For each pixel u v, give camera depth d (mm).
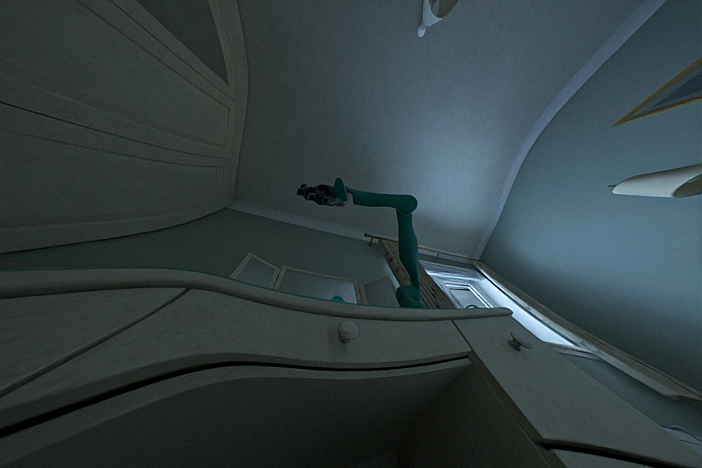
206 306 192
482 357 257
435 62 1402
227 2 1056
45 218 658
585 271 1319
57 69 641
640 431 264
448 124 1680
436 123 1659
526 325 1408
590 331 1271
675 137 1280
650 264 1181
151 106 772
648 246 1197
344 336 215
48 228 665
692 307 1110
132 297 184
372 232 2023
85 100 670
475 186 2045
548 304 1443
